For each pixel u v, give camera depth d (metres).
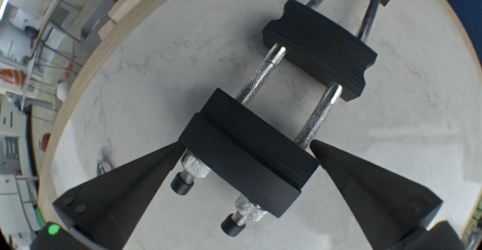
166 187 0.128
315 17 0.096
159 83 0.142
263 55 0.130
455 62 0.088
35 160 1.562
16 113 1.167
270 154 0.089
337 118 0.115
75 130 0.161
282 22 0.099
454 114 0.085
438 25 0.099
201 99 0.133
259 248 0.109
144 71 0.147
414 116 0.101
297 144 0.093
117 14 0.908
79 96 0.169
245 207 0.087
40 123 1.544
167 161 0.085
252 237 0.112
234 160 0.087
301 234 0.106
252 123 0.093
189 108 0.134
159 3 0.162
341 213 0.104
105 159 0.143
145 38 0.154
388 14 0.117
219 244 0.114
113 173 0.058
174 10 0.153
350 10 0.124
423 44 0.105
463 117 0.078
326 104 0.093
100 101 0.155
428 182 0.087
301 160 0.087
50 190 0.175
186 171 0.096
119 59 0.158
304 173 0.085
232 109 0.096
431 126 0.095
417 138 0.098
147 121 0.139
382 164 0.103
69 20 1.567
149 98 0.142
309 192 0.111
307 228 0.106
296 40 0.095
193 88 0.136
